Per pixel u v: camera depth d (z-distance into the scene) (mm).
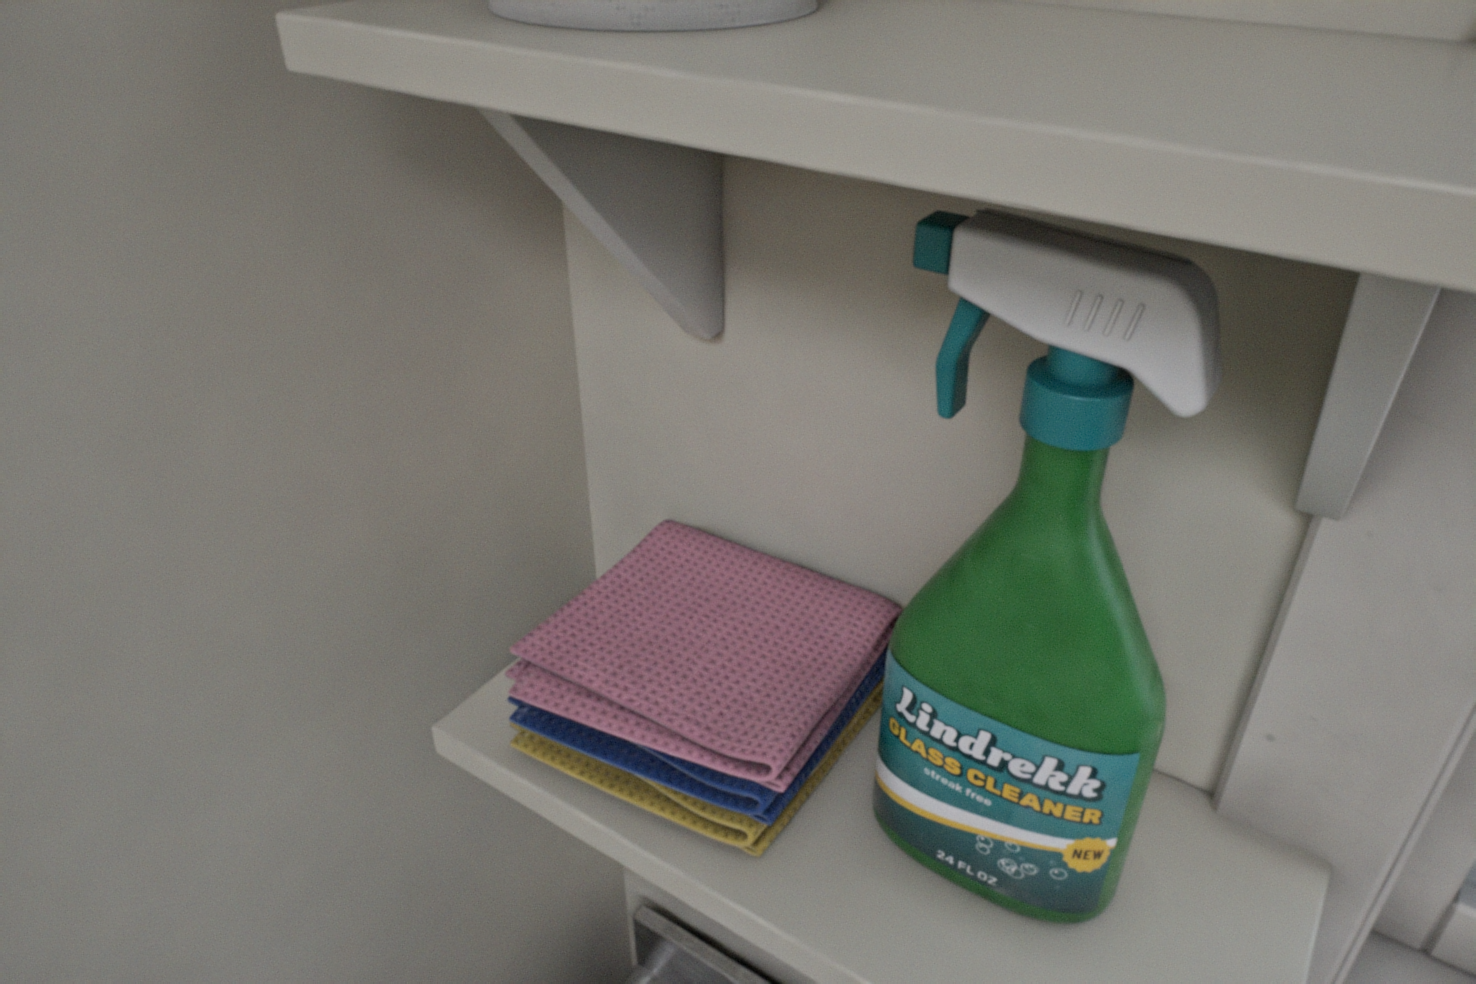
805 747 434
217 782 466
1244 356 384
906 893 429
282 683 480
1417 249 190
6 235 332
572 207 415
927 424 475
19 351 345
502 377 541
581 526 639
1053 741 366
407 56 311
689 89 261
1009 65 269
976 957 405
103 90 343
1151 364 302
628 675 462
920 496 496
